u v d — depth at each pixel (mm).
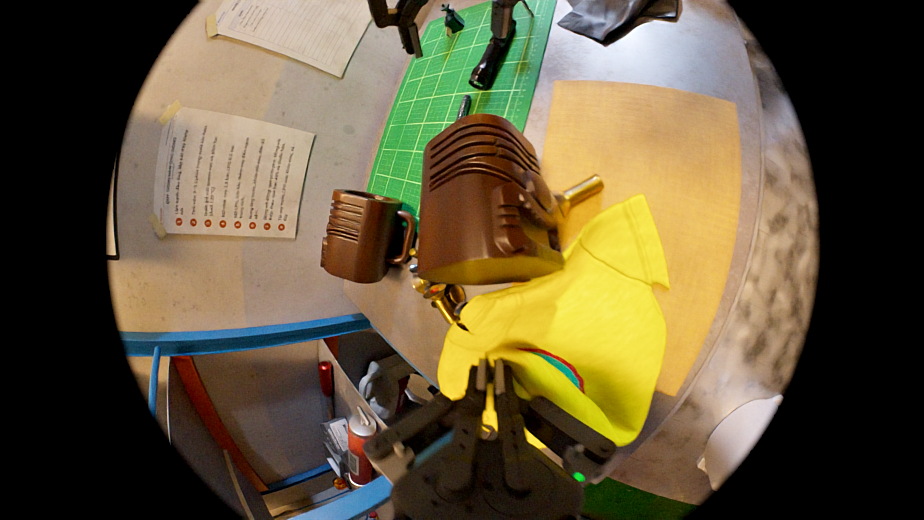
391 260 331
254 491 253
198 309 242
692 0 86
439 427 112
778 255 119
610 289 174
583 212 201
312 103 327
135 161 94
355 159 444
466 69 296
